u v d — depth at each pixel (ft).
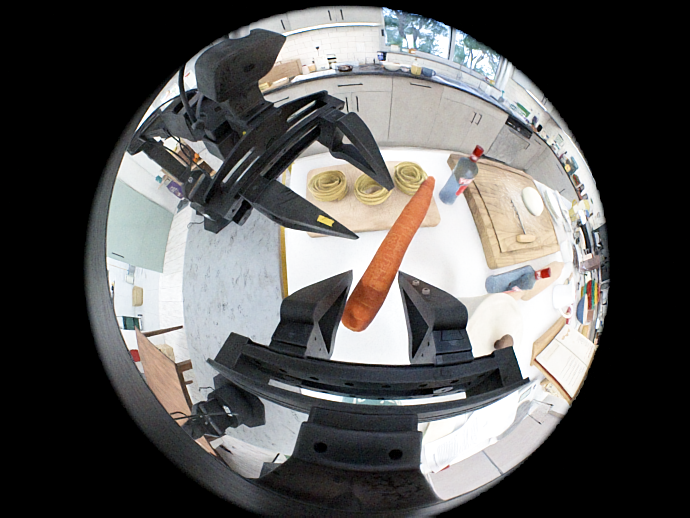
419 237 0.930
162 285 4.728
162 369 1.356
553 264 0.610
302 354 0.205
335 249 0.965
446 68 1.569
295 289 0.942
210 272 1.302
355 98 2.660
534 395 0.452
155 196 3.844
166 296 4.555
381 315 0.868
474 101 1.846
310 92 2.336
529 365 0.602
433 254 0.902
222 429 0.577
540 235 0.720
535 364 0.528
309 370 0.186
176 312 4.309
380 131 3.844
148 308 4.712
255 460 2.667
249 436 0.909
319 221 0.353
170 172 0.624
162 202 4.500
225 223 1.356
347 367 0.188
